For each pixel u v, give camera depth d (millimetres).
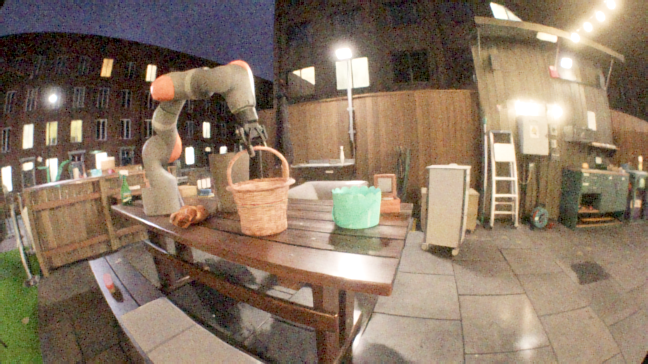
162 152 1025
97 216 1819
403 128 3284
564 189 2027
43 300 653
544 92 2044
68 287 1025
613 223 1223
